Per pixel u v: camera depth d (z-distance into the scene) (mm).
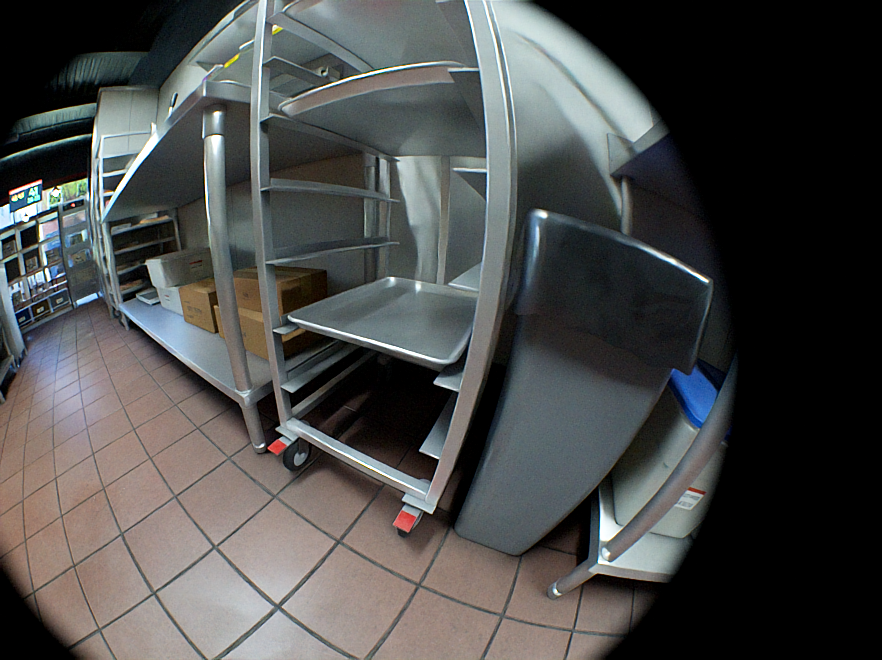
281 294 695
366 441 781
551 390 265
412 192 802
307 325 479
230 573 415
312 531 526
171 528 486
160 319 1160
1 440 511
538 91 375
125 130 1380
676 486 111
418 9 178
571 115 354
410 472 670
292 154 809
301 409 670
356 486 639
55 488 462
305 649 284
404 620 332
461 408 337
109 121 1185
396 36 281
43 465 517
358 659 267
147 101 1373
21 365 1197
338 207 995
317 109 314
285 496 610
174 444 741
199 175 888
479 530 439
